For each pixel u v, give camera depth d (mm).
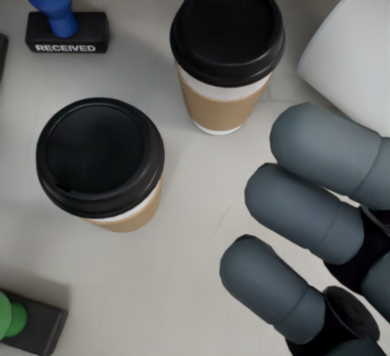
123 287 300
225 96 257
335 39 277
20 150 330
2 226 312
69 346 288
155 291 299
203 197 320
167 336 290
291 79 351
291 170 80
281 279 90
